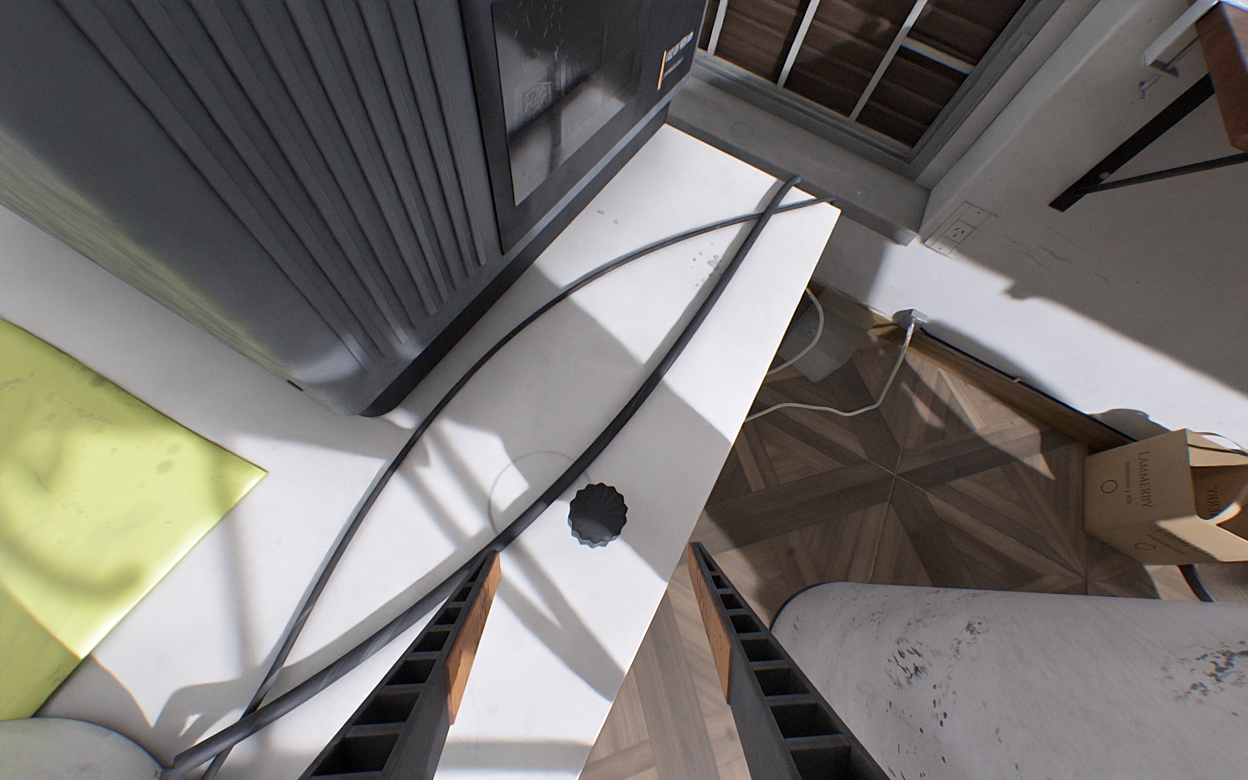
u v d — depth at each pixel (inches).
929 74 37.93
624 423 9.34
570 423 9.39
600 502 7.17
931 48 36.09
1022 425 47.03
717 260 12.20
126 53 2.94
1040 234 34.99
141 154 3.29
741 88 43.73
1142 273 33.69
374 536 7.87
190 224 3.79
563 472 8.90
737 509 38.17
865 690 5.14
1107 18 26.80
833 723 3.50
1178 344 36.17
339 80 4.28
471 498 8.41
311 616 7.21
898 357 48.68
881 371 47.43
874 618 5.86
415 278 6.62
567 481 8.55
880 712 4.70
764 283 12.07
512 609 7.69
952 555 39.25
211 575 7.26
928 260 40.89
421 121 5.36
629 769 29.13
